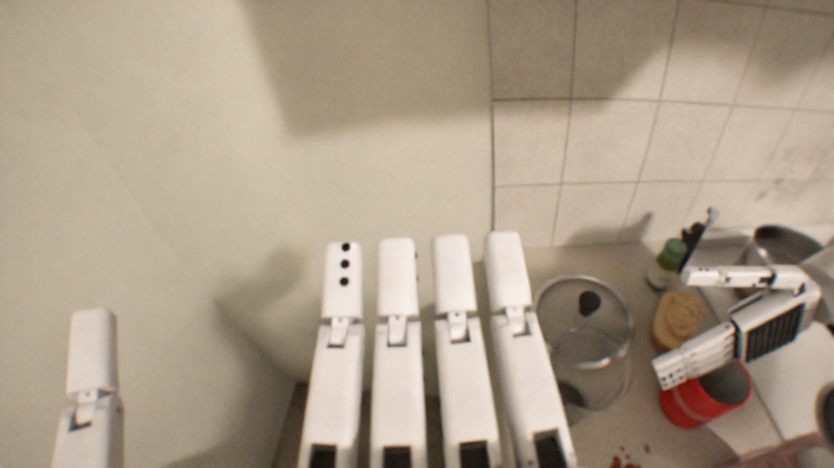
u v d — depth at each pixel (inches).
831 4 8.39
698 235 15.73
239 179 21.61
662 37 12.00
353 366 3.44
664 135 15.62
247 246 26.87
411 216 22.60
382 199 21.80
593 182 18.68
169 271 28.74
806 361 11.23
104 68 15.31
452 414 2.93
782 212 17.50
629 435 11.88
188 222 25.58
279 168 20.68
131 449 20.18
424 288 28.16
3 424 11.40
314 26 14.13
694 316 13.83
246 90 16.76
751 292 14.46
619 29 12.27
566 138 16.94
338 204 22.46
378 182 20.85
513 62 14.45
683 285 17.66
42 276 15.53
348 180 20.95
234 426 34.94
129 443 20.16
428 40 14.40
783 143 13.95
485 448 2.79
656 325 14.99
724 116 13.90
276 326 37.22
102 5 12.43
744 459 7.93
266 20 13.86
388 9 13.42
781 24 9.78
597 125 16.06
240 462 34.25
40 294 15.26
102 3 12.34
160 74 15.85
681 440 10.89
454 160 19.19
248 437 37.14
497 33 13.54
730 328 7.83
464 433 2.76
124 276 23.02
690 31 11.41
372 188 21.23
